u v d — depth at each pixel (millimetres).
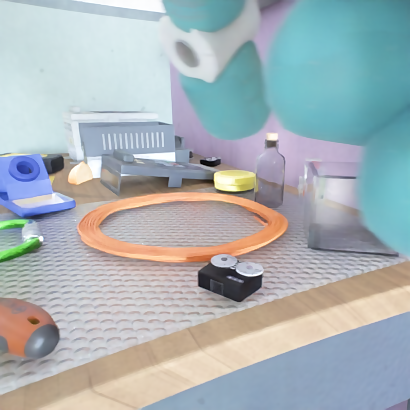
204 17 68
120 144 685
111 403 199
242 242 346
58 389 194
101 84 1047
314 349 287
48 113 1010
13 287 294
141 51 1070
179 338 228
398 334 330
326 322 261
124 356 214
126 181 657
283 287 288
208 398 251
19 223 401
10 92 962
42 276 310
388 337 325
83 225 400
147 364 208
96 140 667
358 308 273
